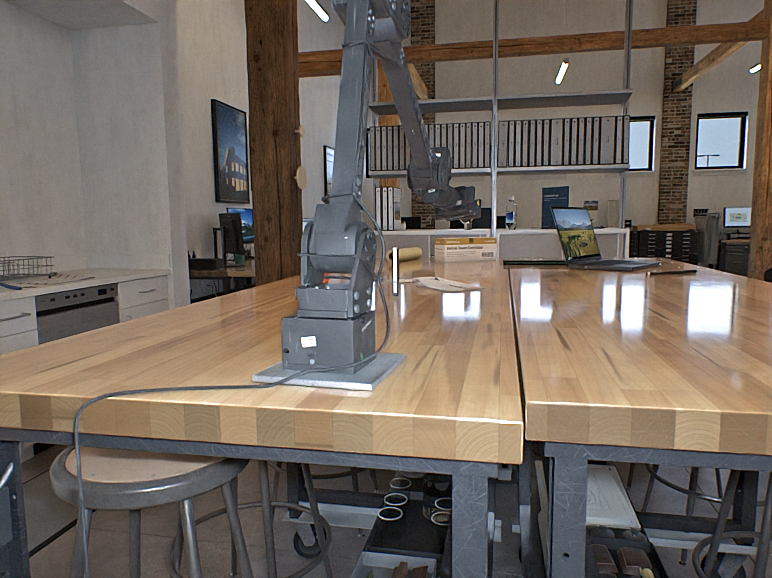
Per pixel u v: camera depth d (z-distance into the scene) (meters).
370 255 0.748
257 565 1.944
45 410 0.655
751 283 1.679
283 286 1.731
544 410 0.607
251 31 4.016
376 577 1.466
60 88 3.735
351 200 0.748
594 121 3.528
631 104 11.455
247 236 6.274
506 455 0.554
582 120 3.543
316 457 0.633
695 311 1.184
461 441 0.562
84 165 3.911
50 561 1.980
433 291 1.568
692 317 1.113
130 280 3.486
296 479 1.912
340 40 10.911
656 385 0.661
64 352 0.865
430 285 1.645
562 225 2.314
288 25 4.039
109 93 3.812
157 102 3.751
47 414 0.655
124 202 3.883
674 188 11.386
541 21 11.607
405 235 3.788
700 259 11.069
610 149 3.533
